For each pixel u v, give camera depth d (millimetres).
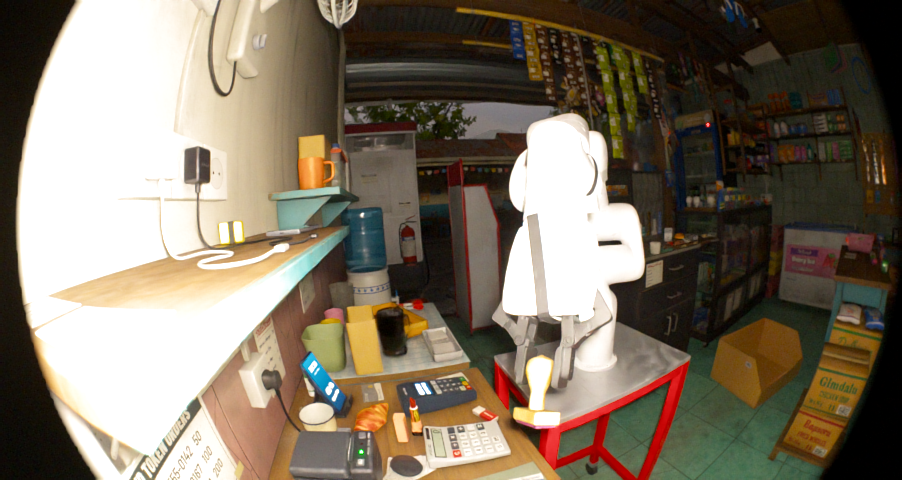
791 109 1834
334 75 2019
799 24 961
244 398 396
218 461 235
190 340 68
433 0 1442
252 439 366
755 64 2180
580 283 274
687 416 1130
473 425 547
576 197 319
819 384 408
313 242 359
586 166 375
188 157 278
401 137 3373
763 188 2494
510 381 717
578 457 926
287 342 718
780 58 1746
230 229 405
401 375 821
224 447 267
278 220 776
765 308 1956
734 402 1047
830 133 1234
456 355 885
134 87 172
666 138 1873
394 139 3441
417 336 1075
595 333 678
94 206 129
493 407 630
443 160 11841
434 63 2679
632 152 2391
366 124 3076
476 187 2680
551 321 304
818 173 1607
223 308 102
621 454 1039
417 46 2806
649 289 1437
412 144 3233
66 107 64
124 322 63
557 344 854
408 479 407
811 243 1526
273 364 575
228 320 98
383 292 1804
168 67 233
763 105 2131
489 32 2703
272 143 741
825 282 1302
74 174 95
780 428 629
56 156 63
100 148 132
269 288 155
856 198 1025
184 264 211
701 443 888
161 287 125
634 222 677
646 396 1439
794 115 1794
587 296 265
